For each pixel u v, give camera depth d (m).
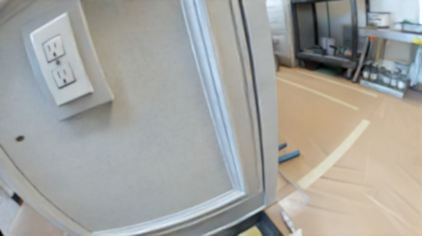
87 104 0.172
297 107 1.034
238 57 0.241
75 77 0.151
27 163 0.142
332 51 1.434
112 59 0.180
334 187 0.452
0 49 0.087
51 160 0.167
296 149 0.704
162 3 0.183
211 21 0.204
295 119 0.922
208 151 0.289
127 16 0.171
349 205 0.361
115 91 0.193
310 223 0.366
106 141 0.206
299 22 1.640
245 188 0.355
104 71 0.179
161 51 0.204
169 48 0.207
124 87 0.197
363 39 1.234
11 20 0.087
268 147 0.341
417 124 0.475
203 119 0.262
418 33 0.523
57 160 0.173
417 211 0.181
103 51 0.171
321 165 0.567
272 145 0.344
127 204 0.256
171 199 0.295
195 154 0.279
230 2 0.211
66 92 0.150
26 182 0.139
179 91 0.232
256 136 0.312
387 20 0.717
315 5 1.558
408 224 0.171
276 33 1.798
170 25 0.197
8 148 0.117
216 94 0.247
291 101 1.125
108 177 0.223
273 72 0.277
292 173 0.586
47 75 0.131
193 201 0.323
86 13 0.146
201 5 0.190
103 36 0.166
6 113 0.111
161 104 0.226
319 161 0.593
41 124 0.150
